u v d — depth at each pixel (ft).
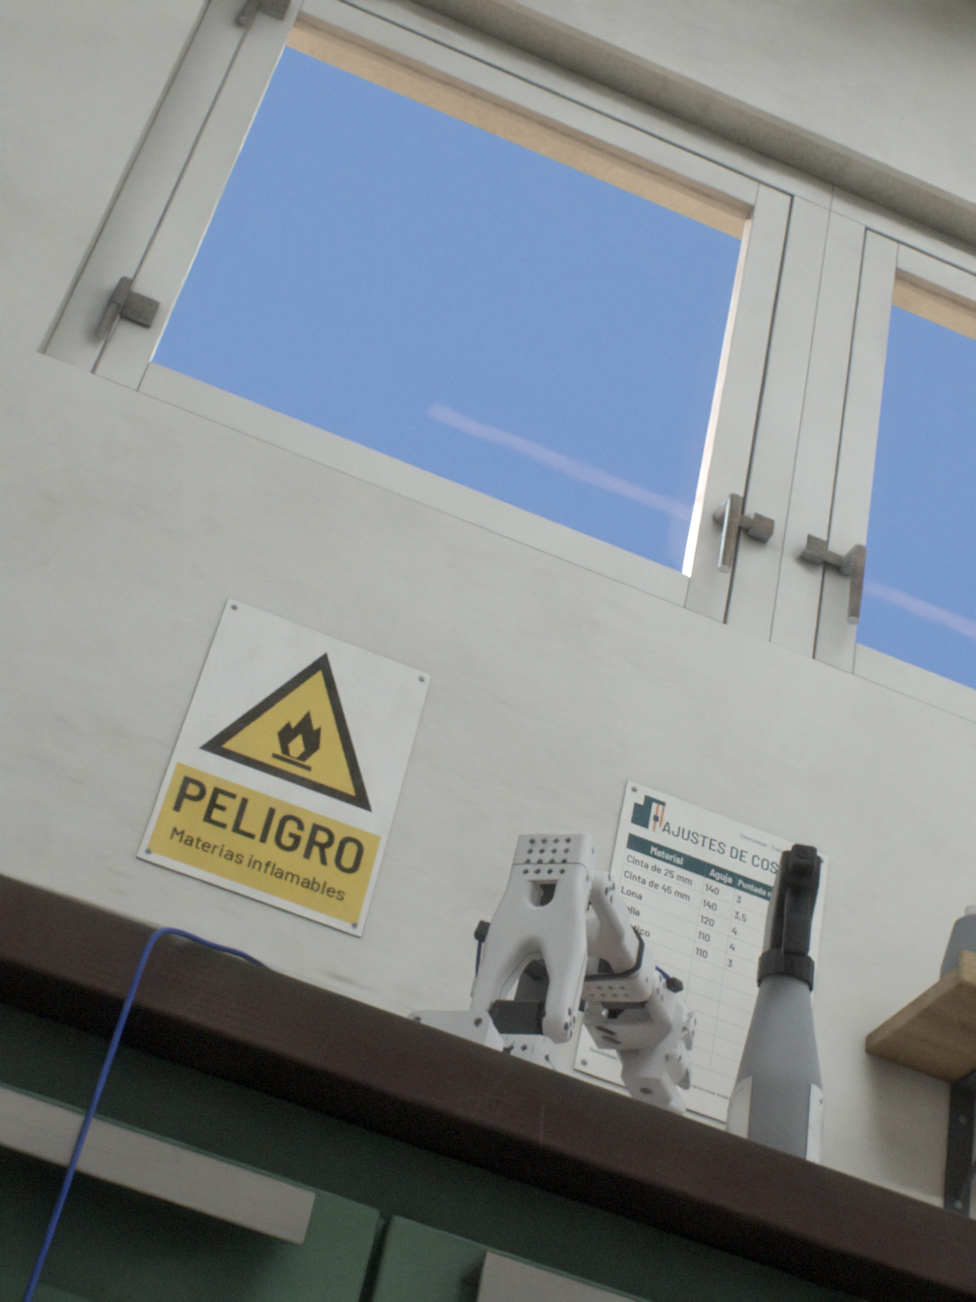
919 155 8.397
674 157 8.178
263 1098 3.110
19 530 5.921
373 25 7.995
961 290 8.336
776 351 7.743
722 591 6.993
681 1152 3.143
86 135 6.868
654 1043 4.686
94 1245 2.808
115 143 6.893
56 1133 2.761
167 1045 3.061
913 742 6.638
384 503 6.435
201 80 7.489
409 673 6.103
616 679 6.365
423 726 6.024
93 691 5.713
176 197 7.135
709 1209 3.122
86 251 6.688
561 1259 3.130
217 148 7.335
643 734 6.283
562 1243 3.145
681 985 4.622
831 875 6.232
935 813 6.506
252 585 6.093
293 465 6.395
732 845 6.159
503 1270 2.867
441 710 6.077
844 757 6.505
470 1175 3.155
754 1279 3.220
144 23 7.261
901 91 8.600
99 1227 2.823
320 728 5.892
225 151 7.340
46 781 5.513
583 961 4.058
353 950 5.547
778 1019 3.771
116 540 6.016
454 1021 3.662
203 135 7.347
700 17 8.404
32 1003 3.043
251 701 5.863
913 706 6.724
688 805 6.185
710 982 5.868
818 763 6.455
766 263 8.014
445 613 6.280
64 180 6.723
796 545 7.222
